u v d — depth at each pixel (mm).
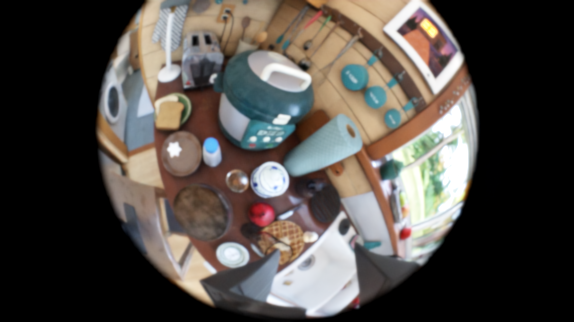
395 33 188
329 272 365
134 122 653
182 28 297
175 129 300
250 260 229
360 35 279
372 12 216
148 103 853
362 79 308
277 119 280
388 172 334
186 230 113
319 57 444
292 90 283
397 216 280
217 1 275
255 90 242
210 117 419
